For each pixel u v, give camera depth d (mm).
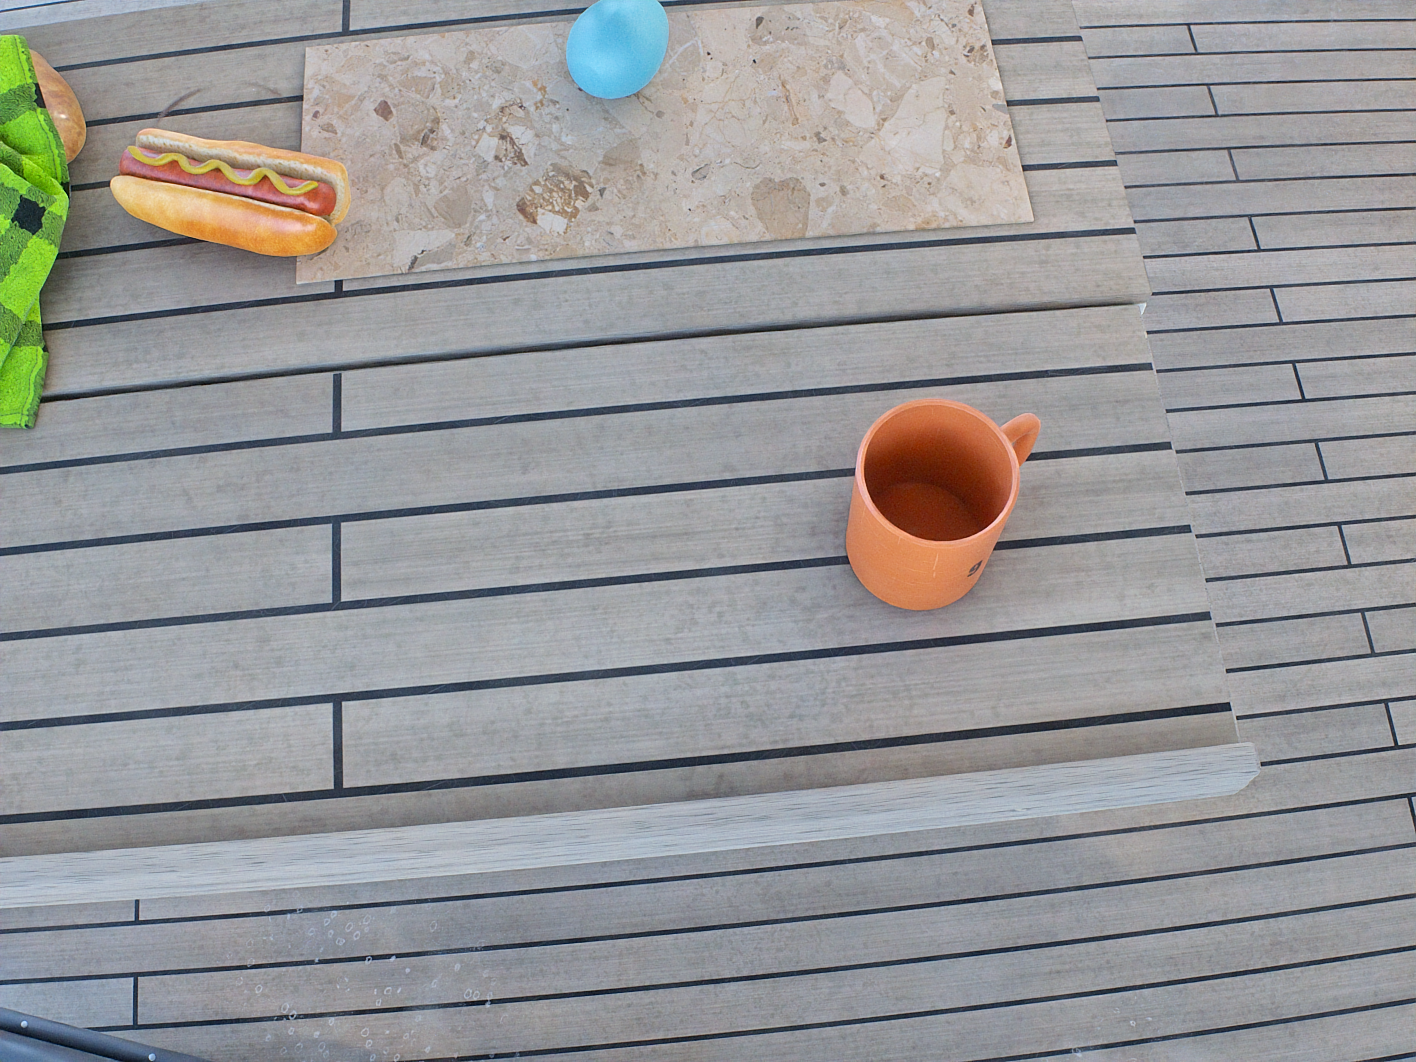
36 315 890
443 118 952
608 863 1515
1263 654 1600
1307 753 1557
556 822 760
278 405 874
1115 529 845
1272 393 1724
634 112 953
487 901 1500
